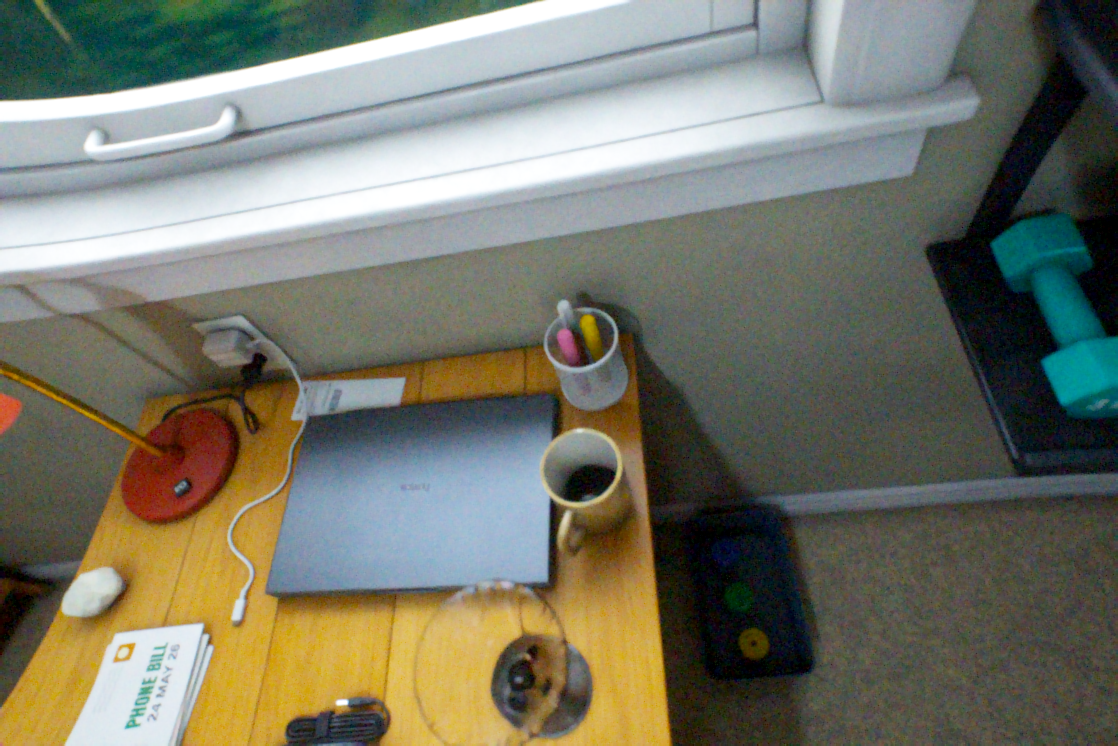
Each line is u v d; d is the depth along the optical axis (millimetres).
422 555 684
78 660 739
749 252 681
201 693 688
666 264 695
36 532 1414
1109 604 1198
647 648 615
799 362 874
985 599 1231
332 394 852
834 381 919
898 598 1261
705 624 1294
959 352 859
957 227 656
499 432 739
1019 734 1132
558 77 586
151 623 741
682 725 1231
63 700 720
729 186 584
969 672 1181
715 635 1292
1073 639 1181
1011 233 579
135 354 830
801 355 859
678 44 567
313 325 782
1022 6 473
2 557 1545
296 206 604
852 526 1344
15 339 799
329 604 706
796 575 1320
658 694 594
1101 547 1241
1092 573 1223
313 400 854
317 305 748
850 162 564
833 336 821
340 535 717
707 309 766
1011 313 589
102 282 686
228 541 769
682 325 794
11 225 680
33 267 640
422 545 689
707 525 1330
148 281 685
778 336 819
